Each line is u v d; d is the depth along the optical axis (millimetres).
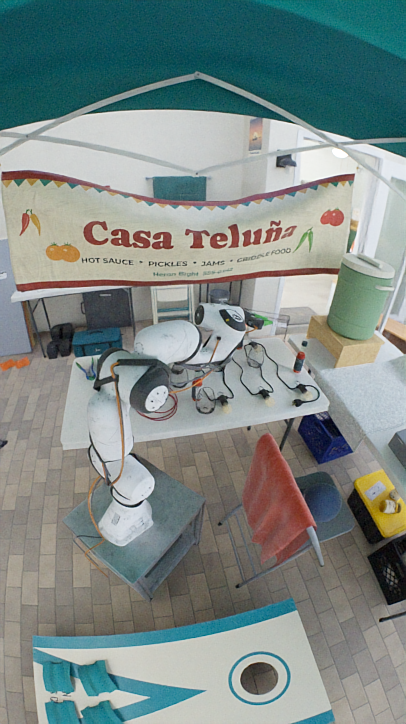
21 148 1988
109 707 646
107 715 614
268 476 957
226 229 1233
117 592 1206
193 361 840
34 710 632
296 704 591
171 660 823
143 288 3177
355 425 1188
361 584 1168
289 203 1242
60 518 1519
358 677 760
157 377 651
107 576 1162
